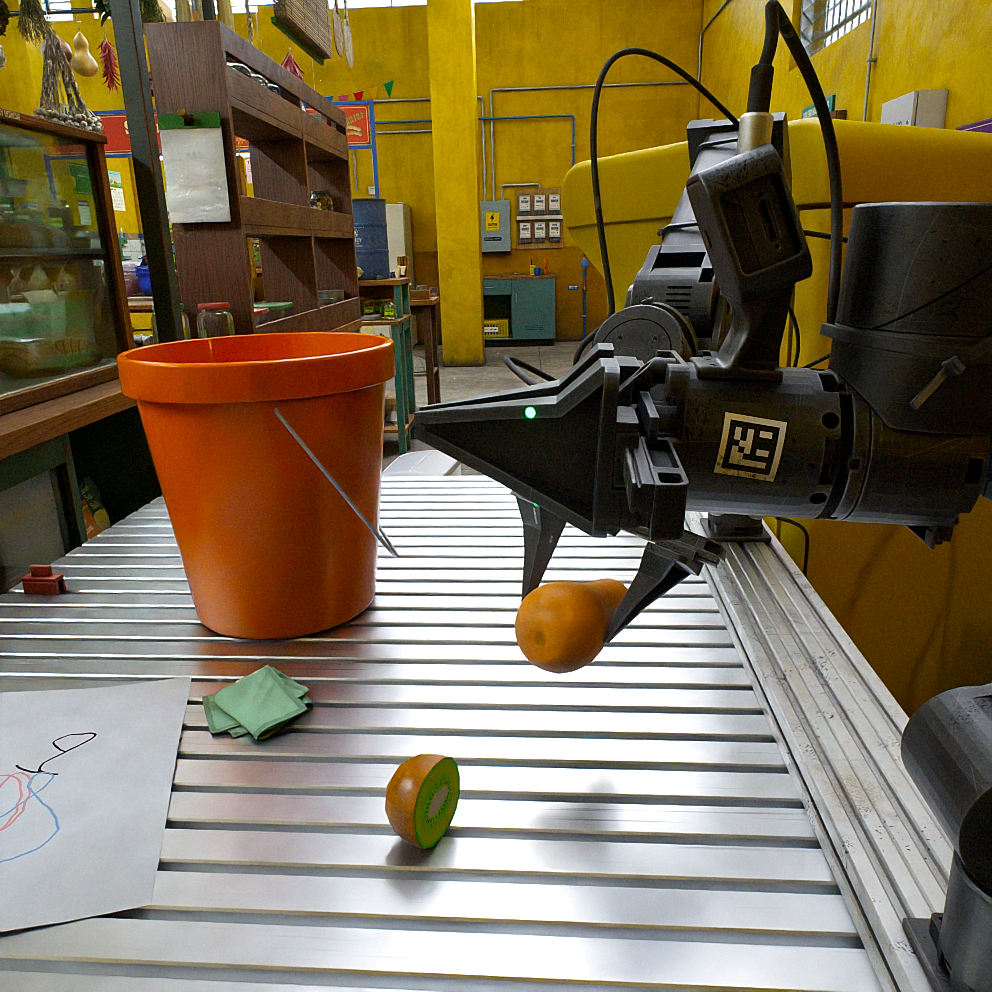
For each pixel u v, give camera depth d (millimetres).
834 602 1520
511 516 1145
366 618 840
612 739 633
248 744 630
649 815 539
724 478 290
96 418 1359
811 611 769
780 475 287
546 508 301
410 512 1175
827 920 452
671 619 818
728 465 287
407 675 725
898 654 1690
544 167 9372
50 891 486
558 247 9605
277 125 2377
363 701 686
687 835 521
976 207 254
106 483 1791
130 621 852
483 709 678
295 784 581
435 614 845
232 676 733
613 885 491
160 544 1075
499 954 436
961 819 315
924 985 376
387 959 435
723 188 266
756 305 284
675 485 233
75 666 759
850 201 1305
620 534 1061
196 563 781
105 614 868
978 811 313
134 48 1517
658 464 269
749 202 269
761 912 458
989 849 317
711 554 564
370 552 837
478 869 497
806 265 271
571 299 9788
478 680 714
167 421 721
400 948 442
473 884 485
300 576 774
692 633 787
